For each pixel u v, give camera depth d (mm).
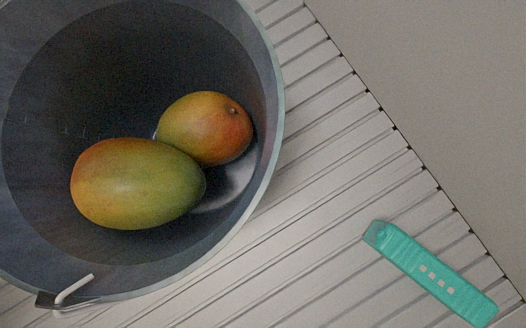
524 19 181
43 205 245
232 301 393
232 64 290
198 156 323
